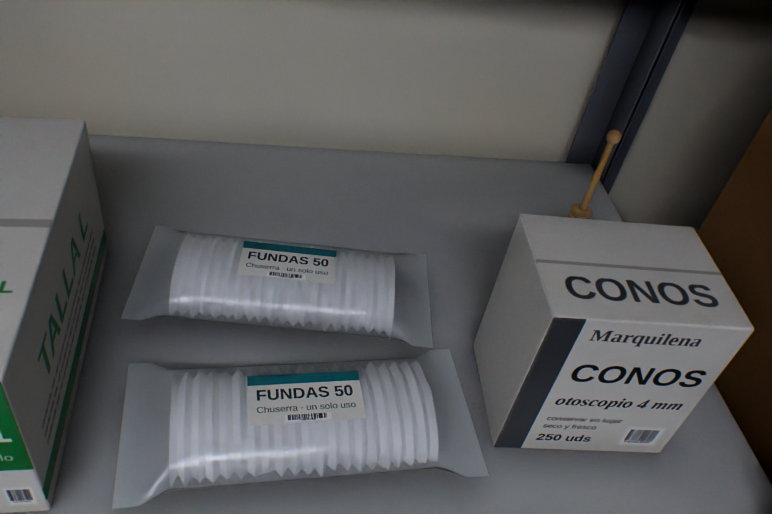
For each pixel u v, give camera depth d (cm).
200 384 41.5
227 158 65.4
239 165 64.9
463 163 70.3
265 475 39.5
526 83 68.2
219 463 38.8
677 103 71.6
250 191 62.2
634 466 46.0
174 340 48.6
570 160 73.3
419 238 60.5
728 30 66.3
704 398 51.3
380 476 42.9
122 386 45.2
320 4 60.7
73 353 43.4
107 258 53.6
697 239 43.9
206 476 39.3
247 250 50.4
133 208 58.3
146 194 59.9
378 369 45.4
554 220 43.3
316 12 61.2
